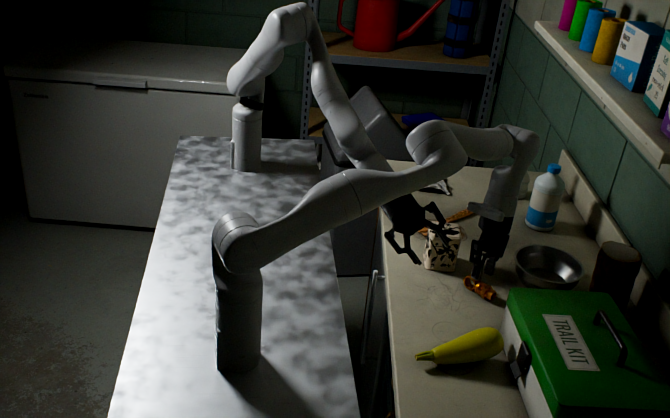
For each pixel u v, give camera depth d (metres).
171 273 1.619
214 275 1.273
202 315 1.489
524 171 1.515
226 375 1.333
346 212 1.228
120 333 2.772
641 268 1.618
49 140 3.209
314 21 1.591
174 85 3.028
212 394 1.286
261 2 3.448
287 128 3.781
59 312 2.865
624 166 1.795
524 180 2.048
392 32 3.201
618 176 1.826
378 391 2.011
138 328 1.439
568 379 1.211
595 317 1.348
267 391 1.302
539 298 1.420
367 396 2.189
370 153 1.561
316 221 1.215
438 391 1.345
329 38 3.381
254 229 1.189
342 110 1.542
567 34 1.839
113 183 3.303
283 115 3.744
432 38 3.481
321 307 1.538
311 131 3.403
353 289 3.130
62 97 3.096
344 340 1.444
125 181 3.293
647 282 1.579
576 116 2.168
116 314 2.876
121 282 3.073
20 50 3.658
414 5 3.405
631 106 1.360
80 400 2.445
